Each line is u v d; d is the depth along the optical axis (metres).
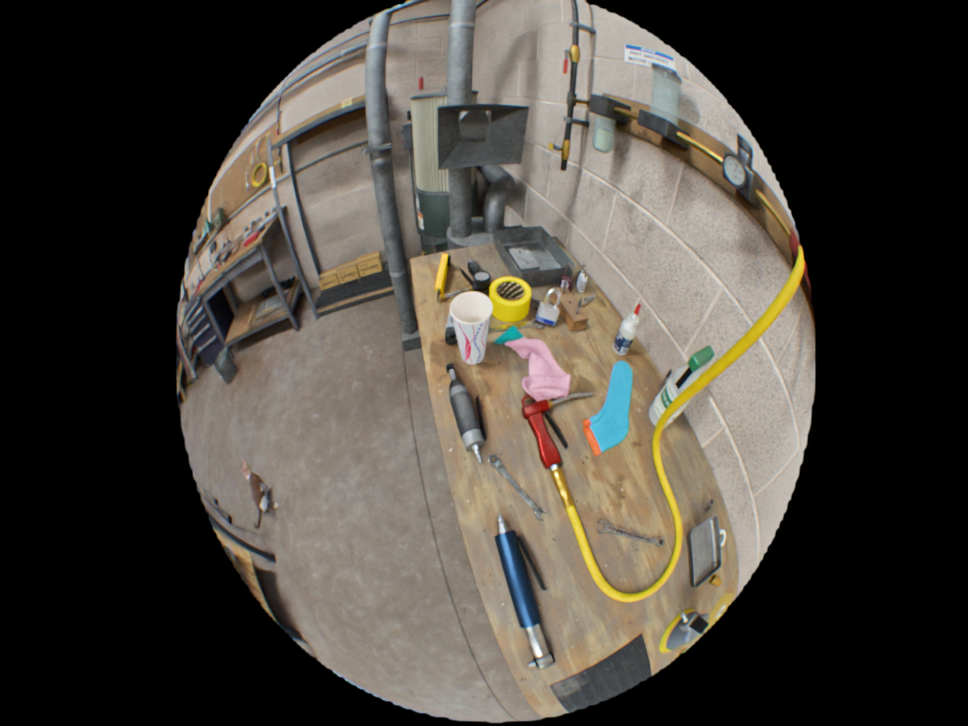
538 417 0.517
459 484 0.454
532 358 0.602
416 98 0.927
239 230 1.328
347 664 0.480
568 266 0.776
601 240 0.768
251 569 0.471
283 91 0.571
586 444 0.508
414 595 0.907
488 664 0.693
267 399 1.438
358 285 2.080
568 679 0.208
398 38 0.905
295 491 1.108
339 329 1.879
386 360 1.721
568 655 0.251
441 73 1.325
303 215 1.634
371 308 2.027
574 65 0.462
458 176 0.924
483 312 0.584
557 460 0.466
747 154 0.148
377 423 1.445
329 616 0.700
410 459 1.336
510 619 0.308
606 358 0.644
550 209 1.021
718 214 0.340
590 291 0.806
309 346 1.763
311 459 1.250
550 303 0.758
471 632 0.813
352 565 0.941
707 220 0.376
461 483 0.456
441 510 1.187
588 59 0.460
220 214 0.948
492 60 1.025
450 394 0.533
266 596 0.522
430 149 1.133
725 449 0.415
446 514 1.177
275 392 1.484
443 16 0.807
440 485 1.265
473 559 0.374
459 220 1.065
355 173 1.686
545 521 0.417
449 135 0.607
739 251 0.314
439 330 0.677
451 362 0.618
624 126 0.486
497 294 0.689
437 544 1.081
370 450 1.341
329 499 1.132
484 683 0.602
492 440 0.510
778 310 0.130
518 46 0.736
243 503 0.913
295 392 1.507
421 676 0.590
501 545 0.364
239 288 1.692
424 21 0.827
